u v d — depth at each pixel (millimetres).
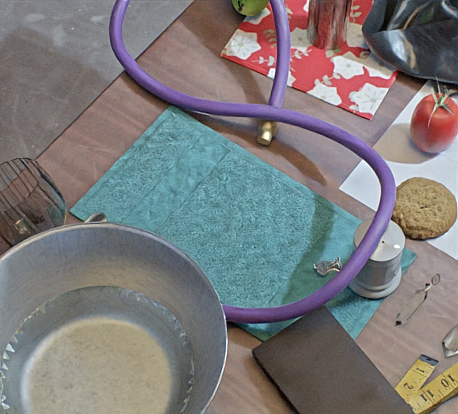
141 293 1177
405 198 1267
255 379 1176
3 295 1132
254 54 1393
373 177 1303
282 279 1231
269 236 1258
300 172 1307
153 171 1303
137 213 1274
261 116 1305
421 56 1357
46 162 1314
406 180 1285
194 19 1424
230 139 1331
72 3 2435
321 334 1178
